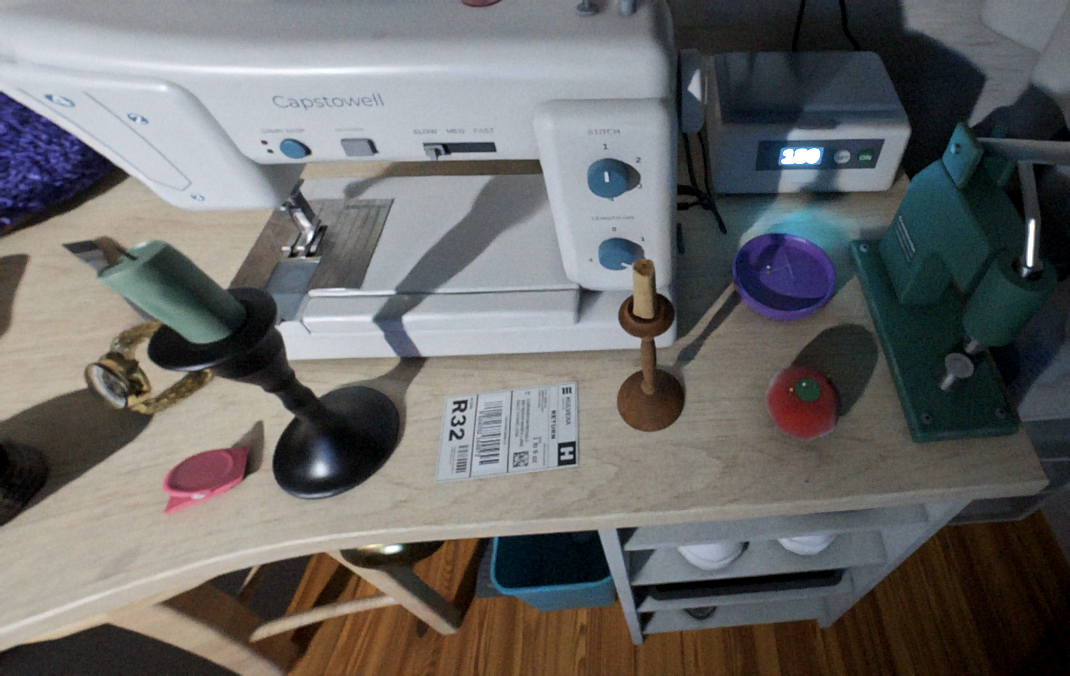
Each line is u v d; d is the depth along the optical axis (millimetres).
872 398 538
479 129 420
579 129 402
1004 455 505
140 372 485
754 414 525
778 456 501
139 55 376
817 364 560
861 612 1161
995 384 532
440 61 384
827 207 698
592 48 389
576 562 1206
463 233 561
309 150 426
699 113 442
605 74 394
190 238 646
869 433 516
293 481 472
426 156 439
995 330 441
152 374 542
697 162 746
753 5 824
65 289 603
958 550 1239
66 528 472
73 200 679
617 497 476
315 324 499
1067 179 1134
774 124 642
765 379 548
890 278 605
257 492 474
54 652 923
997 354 913
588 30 397
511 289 521
